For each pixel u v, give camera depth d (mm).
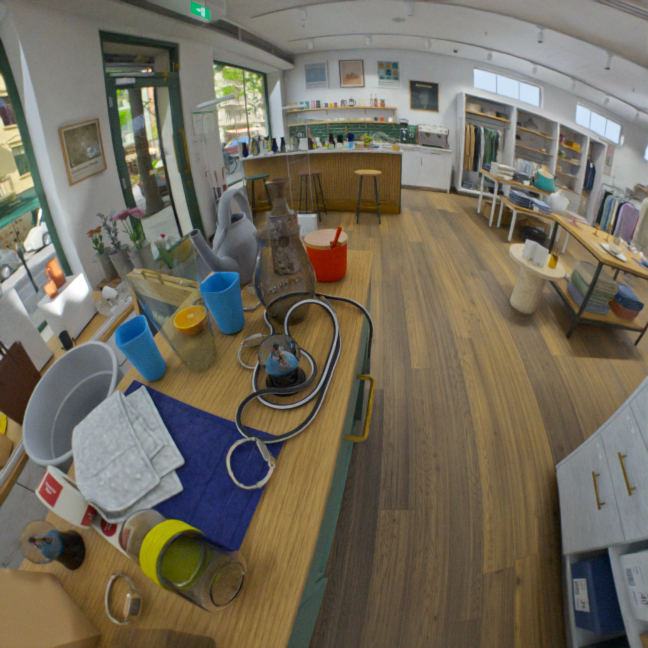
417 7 1495
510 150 3787
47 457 474
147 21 883
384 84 3902
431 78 3572
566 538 531
